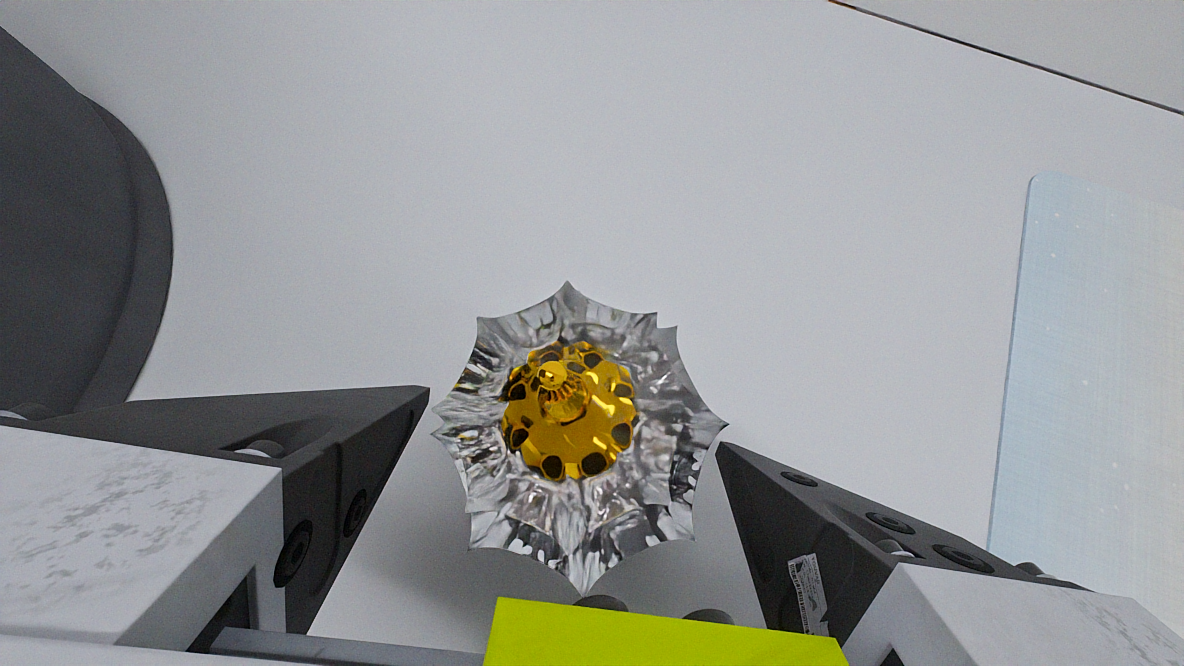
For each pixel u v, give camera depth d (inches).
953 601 2.30
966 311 6.90
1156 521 5.94
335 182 7.42
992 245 7.27
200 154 7.55
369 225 7.18
